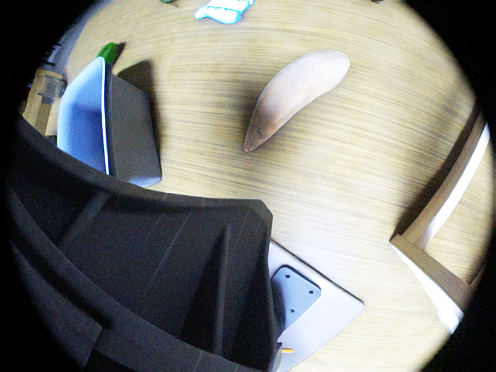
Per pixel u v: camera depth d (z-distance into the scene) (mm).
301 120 291
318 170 289
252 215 97
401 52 237
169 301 53
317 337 287
